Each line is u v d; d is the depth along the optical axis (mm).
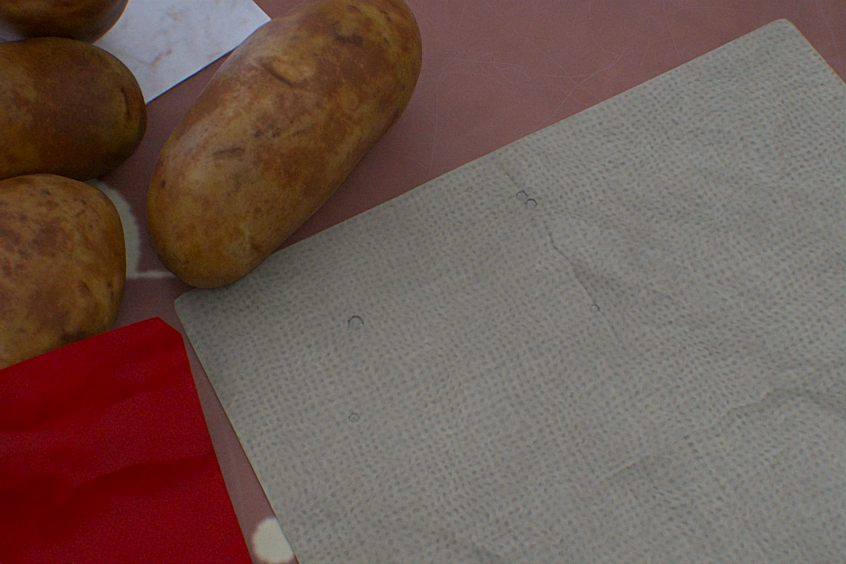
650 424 442
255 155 437
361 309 465
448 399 447
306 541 424
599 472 434
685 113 503
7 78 449
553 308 463
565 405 446
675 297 465
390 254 475
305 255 476
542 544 422
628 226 479
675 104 506
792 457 436
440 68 517
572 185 488
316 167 448
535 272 471
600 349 455
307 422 444
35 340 417
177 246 446
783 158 493
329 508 429
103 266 435
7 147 448
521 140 498
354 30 452
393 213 484
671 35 523
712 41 521
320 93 443
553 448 438
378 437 441
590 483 432
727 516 426
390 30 459
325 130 445
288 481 434
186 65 518
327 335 460
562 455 437
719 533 423
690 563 419
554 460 436
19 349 415
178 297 468
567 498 430
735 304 463
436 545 423
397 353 456
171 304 468
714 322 460
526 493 431
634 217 481
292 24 452
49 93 457
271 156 439
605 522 426
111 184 493
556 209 483
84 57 467
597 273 470
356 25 453
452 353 456
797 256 472
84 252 430
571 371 452
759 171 490
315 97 442
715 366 452
